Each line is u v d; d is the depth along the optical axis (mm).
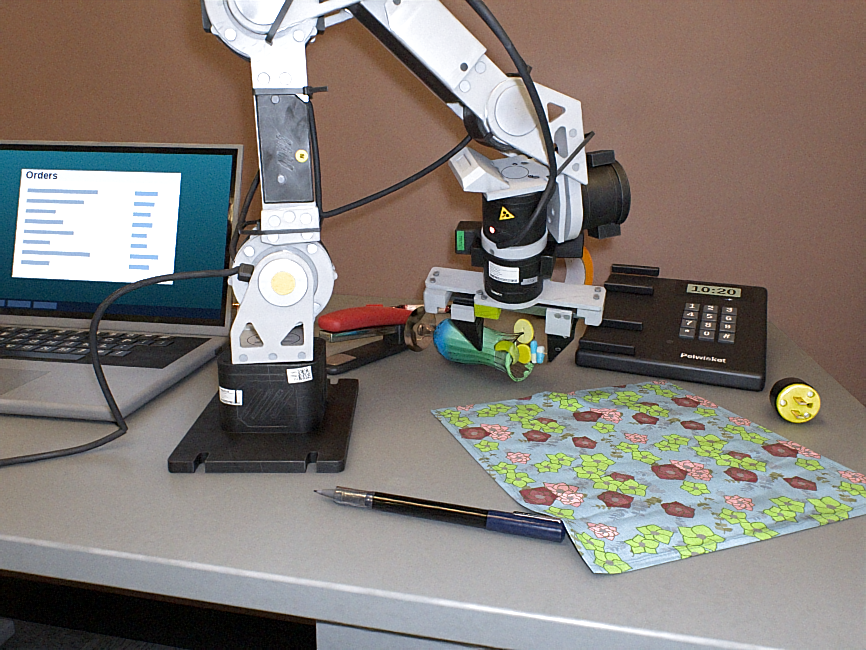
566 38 929
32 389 607
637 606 360
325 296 535
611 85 932
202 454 507
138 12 1039
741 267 957
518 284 593
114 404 523
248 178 1070
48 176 818
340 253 1071
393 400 641
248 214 1085
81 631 1377
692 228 957
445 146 997
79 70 1082
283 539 415
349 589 372
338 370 707
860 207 908
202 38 1030
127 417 591
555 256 600
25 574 1375
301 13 470
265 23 466
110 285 800
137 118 1083
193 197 795
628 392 670
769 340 865
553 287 622
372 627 375
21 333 773
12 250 818
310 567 388
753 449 548
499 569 390
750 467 517
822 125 893
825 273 937
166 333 791
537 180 541
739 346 720
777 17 873
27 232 817
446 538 419
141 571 398
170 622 1324
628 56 919
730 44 891
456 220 1021
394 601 367
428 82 547
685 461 525
